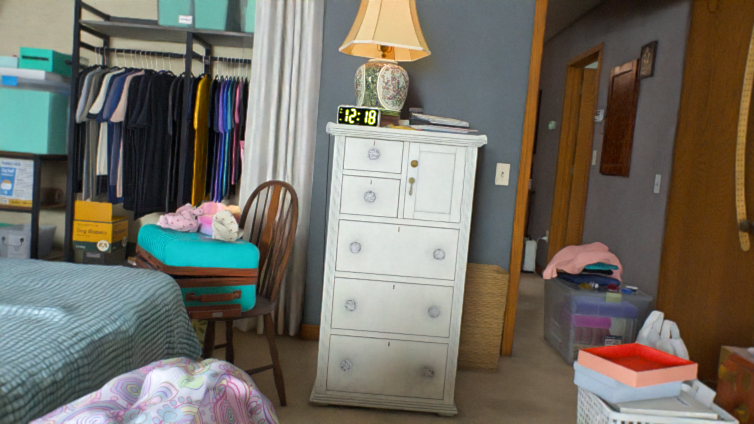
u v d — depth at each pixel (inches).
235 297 84.14
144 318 53.95
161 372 18.85
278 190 100.08
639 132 162.23
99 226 135.30
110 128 137.20
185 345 65.45
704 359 113.25
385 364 97.92
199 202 151.82
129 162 136.67
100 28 139.69
